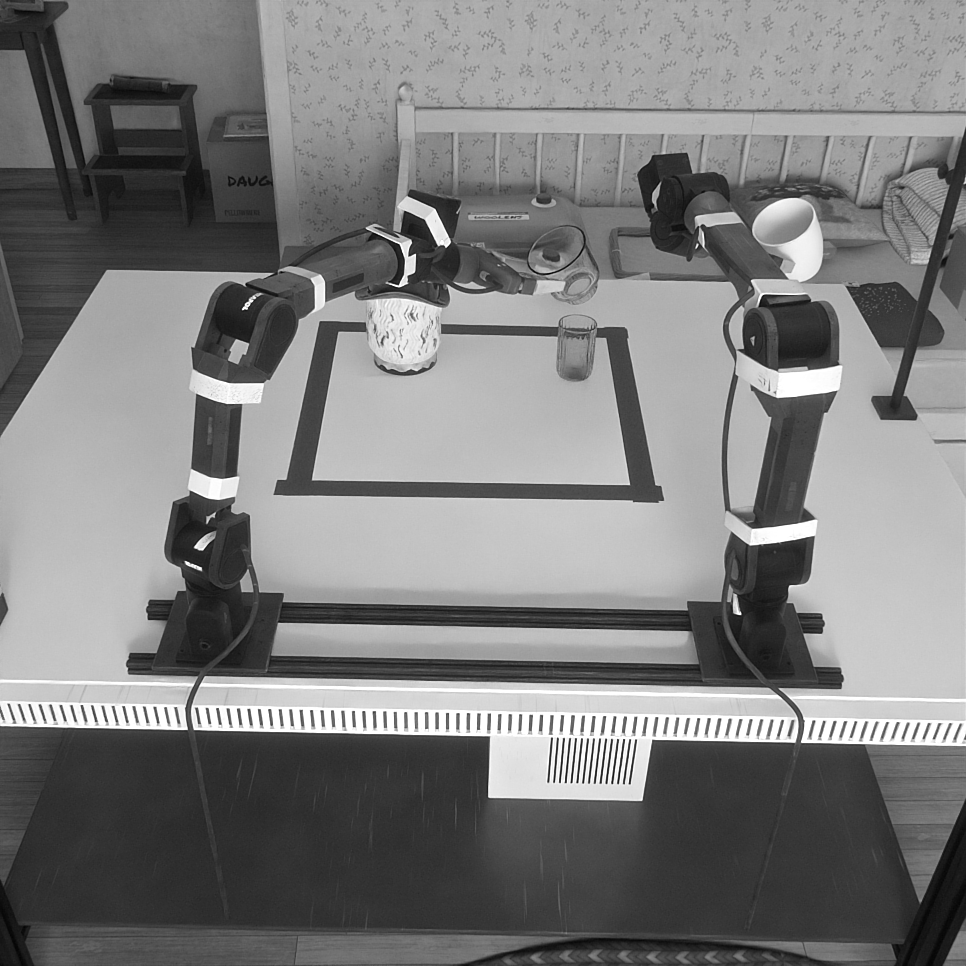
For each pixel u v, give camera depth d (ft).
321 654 4.586
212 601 4.334
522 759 6.210
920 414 8.672
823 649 4.651
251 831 6.205
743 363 3.965
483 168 10.812
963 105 10.533
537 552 5.133
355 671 4.443
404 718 4.412
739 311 7.089
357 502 5.419
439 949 6.479
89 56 14.631
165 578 4.951
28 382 11.474
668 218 4.530
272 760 6.608
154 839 6.154
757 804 6.402
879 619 4.803
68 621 4.721
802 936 5.739
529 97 10.419
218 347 4.090
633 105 10.480
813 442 3.947
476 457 5.741
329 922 5.764
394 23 10.012
